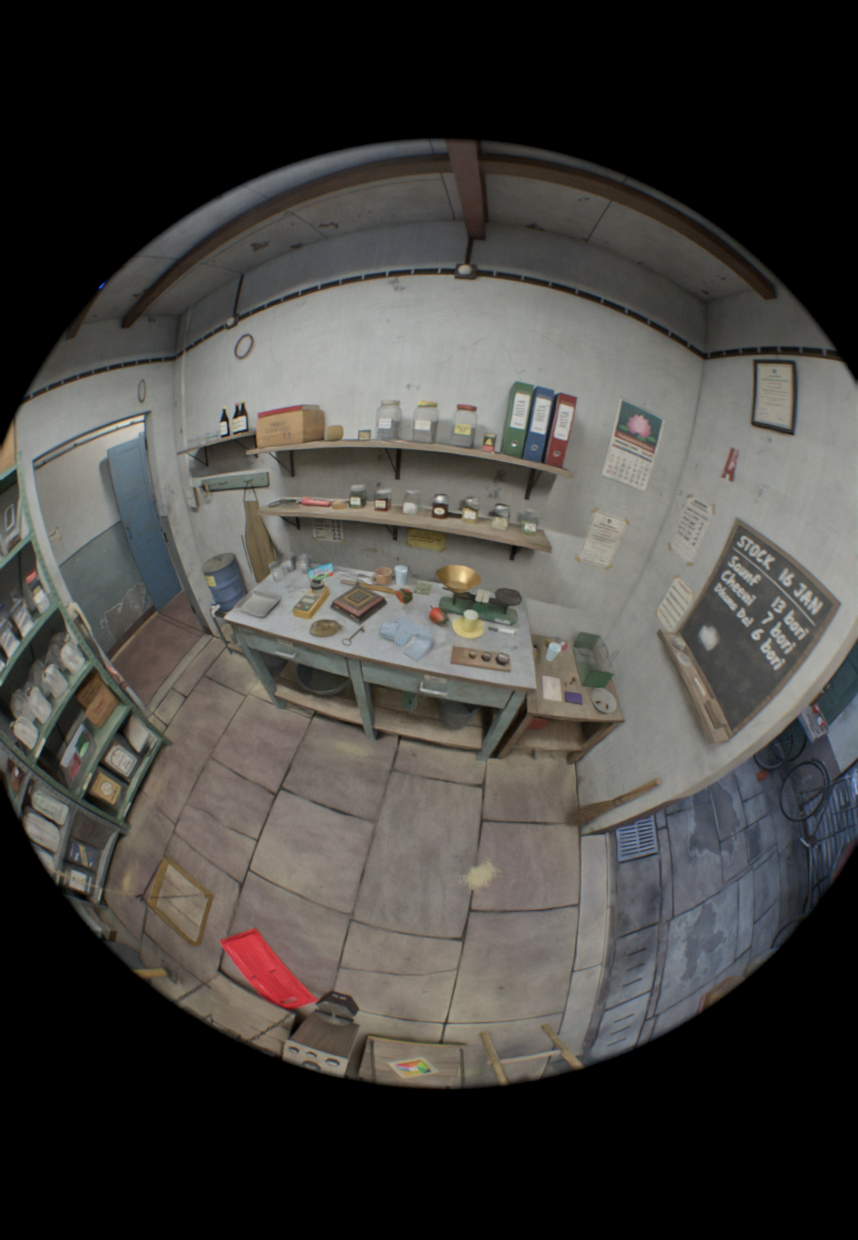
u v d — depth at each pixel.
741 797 1.027
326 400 0.972
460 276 0.521
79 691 0.467
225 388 0.873
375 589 1.387
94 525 0.965
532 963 0.508
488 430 1.006
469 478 1.158
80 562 0.871
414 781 1.410
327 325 0.708
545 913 0.769
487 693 1.088
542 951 0.567
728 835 0.807
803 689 0.245
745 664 0.502
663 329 0.453
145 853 0.447
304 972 0.343
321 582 1.268
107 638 1.328
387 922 0.722
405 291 0.600
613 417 0.841
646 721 1.000
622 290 0.395
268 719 1.543
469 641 1.183
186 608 2.222
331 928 0.628
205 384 0.826
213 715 1.433
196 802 0.924
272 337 0.713
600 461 0.985
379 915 0.749
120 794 0.559
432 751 1.581
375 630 1.170
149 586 1.861
